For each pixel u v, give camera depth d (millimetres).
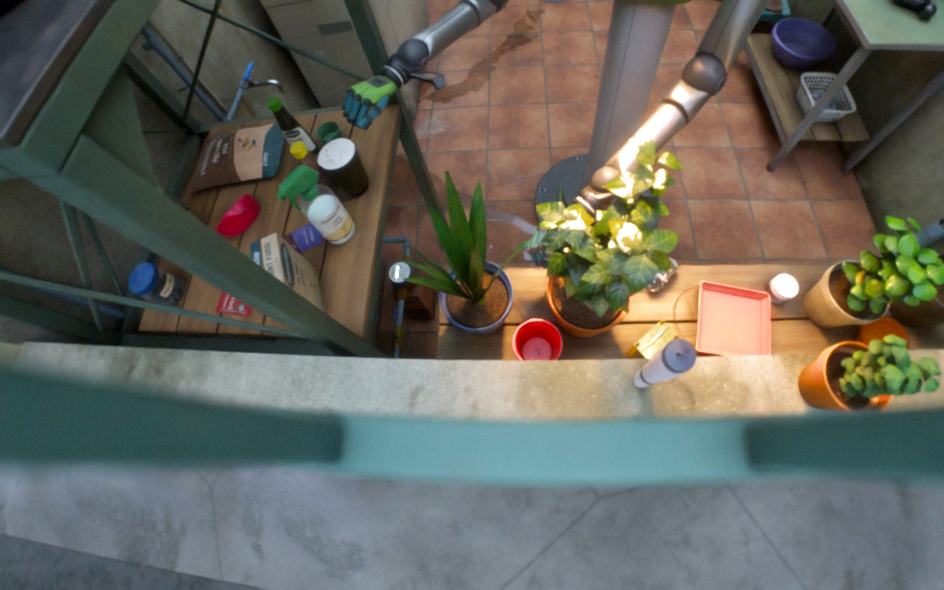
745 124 1894
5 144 219
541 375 616
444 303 920
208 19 1255
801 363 575
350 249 909
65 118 252
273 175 1005
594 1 2366
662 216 1744
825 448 73
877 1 1183
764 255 1627
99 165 279
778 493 1373
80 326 809
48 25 261
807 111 1608
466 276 851
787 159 1794
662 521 1390
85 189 270
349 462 113
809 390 530
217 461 66
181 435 58
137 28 304
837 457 70
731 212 1718
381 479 1553
